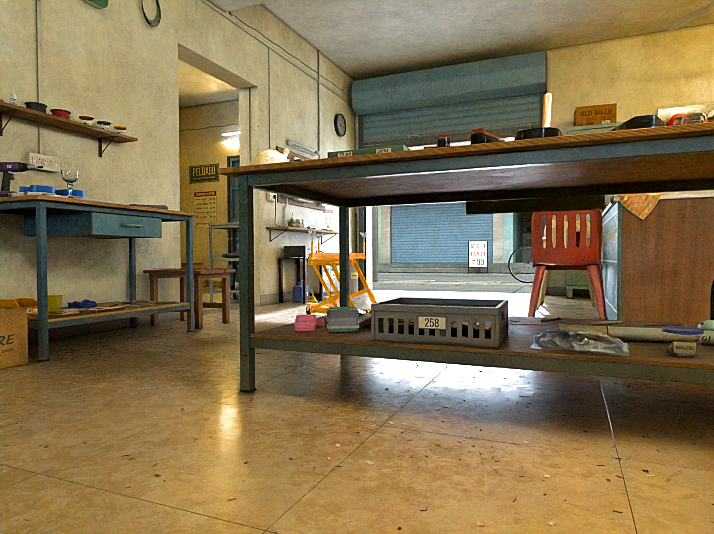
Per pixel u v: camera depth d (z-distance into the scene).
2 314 2.197
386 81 6.737
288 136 5.559
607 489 1.035
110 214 2.699
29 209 2.804
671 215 3.056
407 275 13.497
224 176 8.226
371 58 6.463
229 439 1.332
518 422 1.457
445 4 5.092
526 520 0.915
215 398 1.723
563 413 1.538
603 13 5.298
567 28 5.642
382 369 2.156
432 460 1.188
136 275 3.614
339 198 2.506
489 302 1.754
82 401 1.695
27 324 2.401
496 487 1.047
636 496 1.004
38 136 2.943
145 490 1.042
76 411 1.584
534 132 1.395
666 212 3.066
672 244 3.057
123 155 3.504
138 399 1.716
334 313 1.864
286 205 5.439
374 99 6.815
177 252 3.991
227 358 2.410
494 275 13.163
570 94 6.130
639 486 1.048
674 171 1.775
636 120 1.283
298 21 5.441
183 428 1.420
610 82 5.954
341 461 1.185
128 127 3.543
